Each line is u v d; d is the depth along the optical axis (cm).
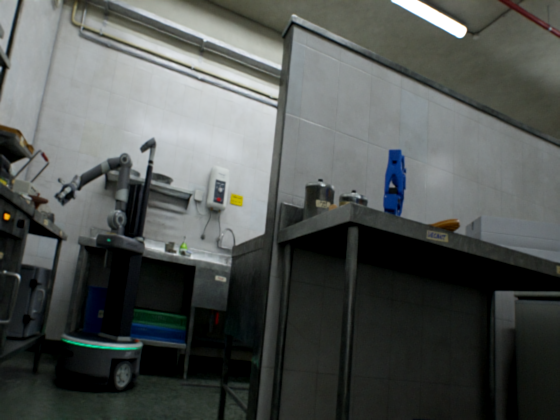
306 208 159.7
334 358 173.5
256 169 477.9
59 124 396.7
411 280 196.1
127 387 289.5
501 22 442.7
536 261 142.2
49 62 398.1
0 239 183.9
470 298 210.6
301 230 144.5
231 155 467.3
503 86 551.7
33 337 276.0
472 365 205.2
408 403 186.1
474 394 203.3
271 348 162.5
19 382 257.6
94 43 420.4
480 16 439.1
